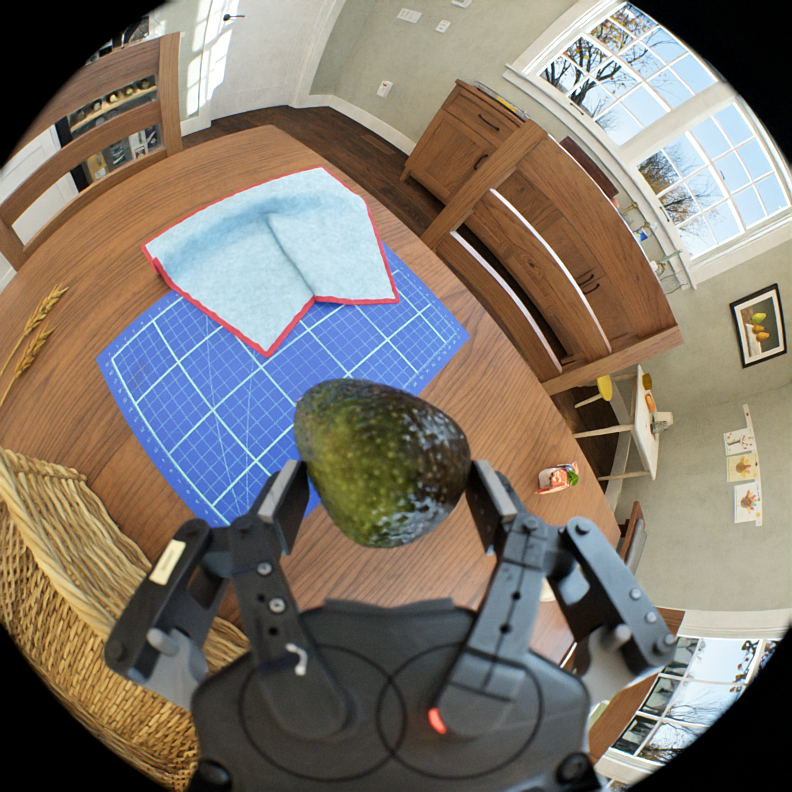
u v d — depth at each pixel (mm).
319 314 214
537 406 308
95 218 118
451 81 925
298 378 196
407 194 1445
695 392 1231
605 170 876
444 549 215
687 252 821
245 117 1077
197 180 184
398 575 193
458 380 262
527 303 1662
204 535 59
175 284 161
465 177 1187
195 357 164
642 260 238
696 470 1023
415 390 236
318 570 170
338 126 1414
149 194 155
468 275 452
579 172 217
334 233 237
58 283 97
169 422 147
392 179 1435
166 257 138
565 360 1648
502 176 285
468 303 295
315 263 210
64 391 101
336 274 221
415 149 1197
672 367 1328
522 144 229
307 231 223
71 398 105
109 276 133
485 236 1414
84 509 77
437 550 213
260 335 188
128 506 118
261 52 575
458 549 221
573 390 1687
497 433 269
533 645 232
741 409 818
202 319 171
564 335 1510
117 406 129
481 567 226
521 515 74
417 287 265
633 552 930
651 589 788
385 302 242
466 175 1173
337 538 182
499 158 263
